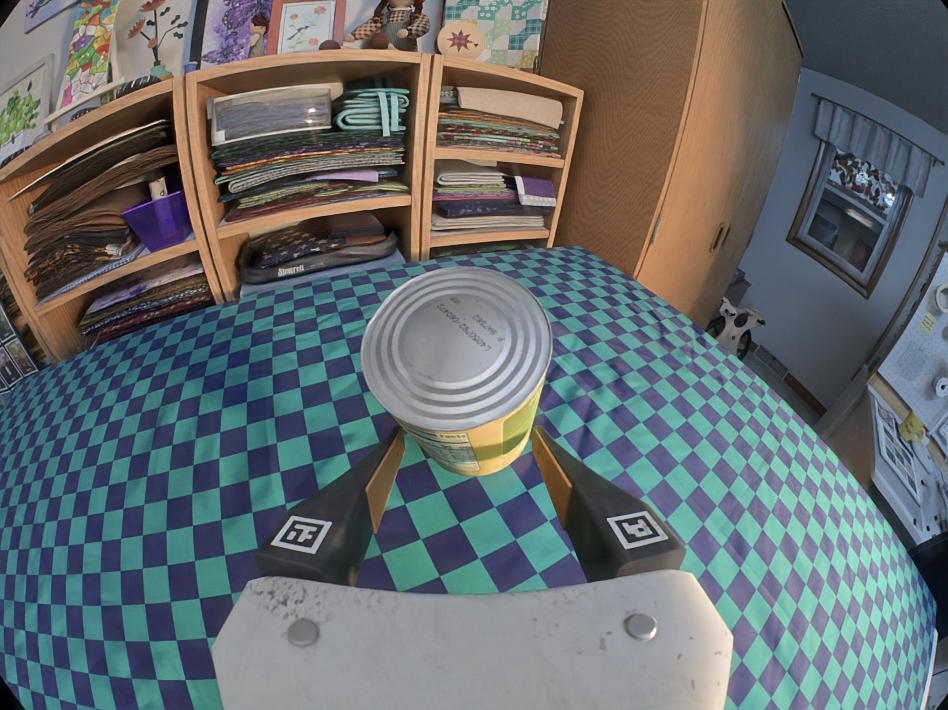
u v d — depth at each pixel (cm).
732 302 189.8
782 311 175.4
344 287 46.3
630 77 47.8
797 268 155.3
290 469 23.1
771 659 10.3
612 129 58.2
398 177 63.5
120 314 36.5
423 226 63.8
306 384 30.7
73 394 19.8
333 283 47.0
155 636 8.2
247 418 26.0
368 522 9.2
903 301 77.3
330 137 44.3
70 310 31.7
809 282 148.6
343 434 26.9
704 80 38.0
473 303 12.9
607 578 6.2
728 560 19.1
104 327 34.9
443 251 73.7
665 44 36.8
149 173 41.4
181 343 32.0
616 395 34.8
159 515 15.8
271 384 29.8
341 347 35.8
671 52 36.9
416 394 11.0
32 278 16.6
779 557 18.1
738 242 94.3
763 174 74.3
